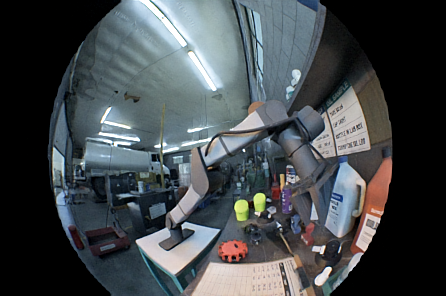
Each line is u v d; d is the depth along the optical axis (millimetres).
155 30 1242
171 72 3118
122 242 747
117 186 2427
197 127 9894
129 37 985
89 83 1191
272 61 968
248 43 1799
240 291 115
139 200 1347
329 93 300
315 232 242
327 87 266
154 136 10133
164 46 1924
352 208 116
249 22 1162
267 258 229
